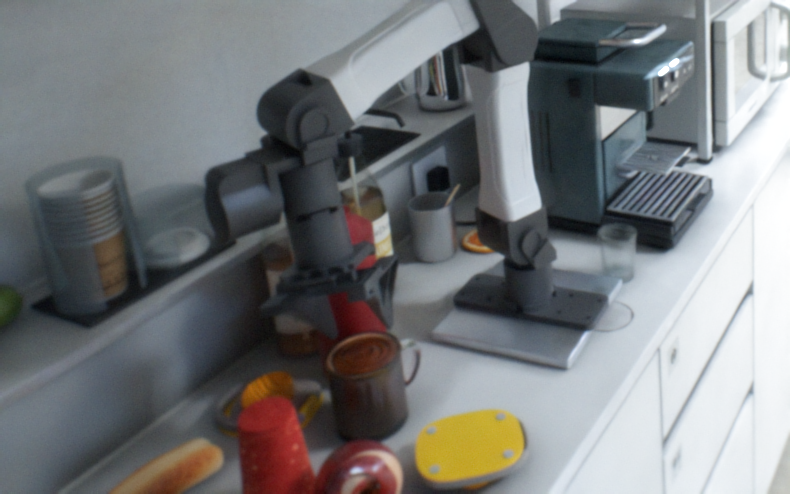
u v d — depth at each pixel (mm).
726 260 1401
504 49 971
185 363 989
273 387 987
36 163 990
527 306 1090
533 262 1061
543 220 1073
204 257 1028
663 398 1172
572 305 1102
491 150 1026
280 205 827
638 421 1092
